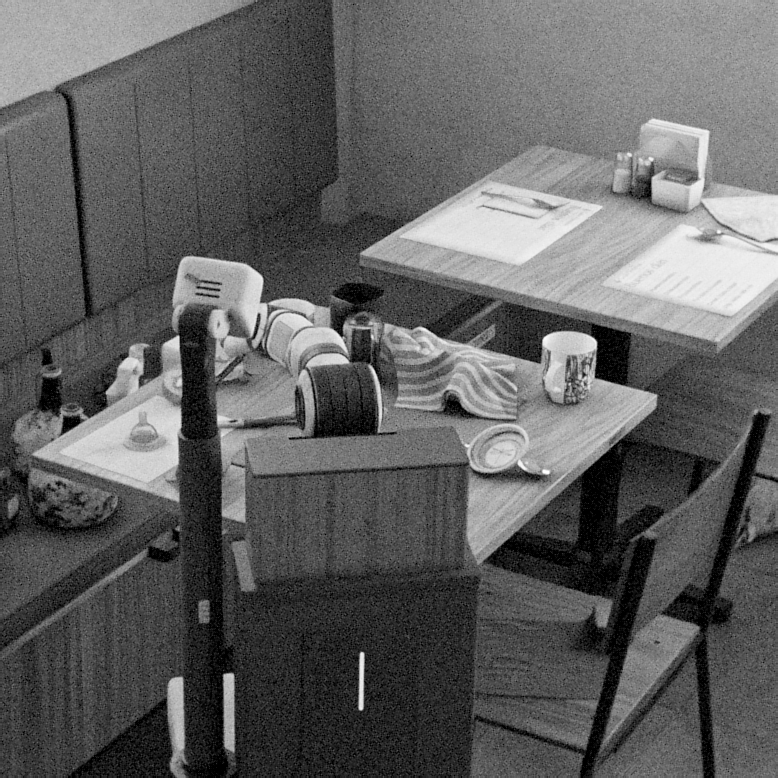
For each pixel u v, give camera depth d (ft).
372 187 17.272
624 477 16.298
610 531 14.719
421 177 17.009
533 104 16.283
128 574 12.551
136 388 12.993
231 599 13.616
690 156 14.399
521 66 16.219
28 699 11.992
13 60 13.494
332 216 17.252
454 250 13.616
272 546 8.938
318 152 16.368
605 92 15.948
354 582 9.016
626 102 15.892
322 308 12.804
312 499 8.878
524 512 10.736
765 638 14.383
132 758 13.063
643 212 14.253
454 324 15.183
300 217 16.697
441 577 9.069
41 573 11.916
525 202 14.331
